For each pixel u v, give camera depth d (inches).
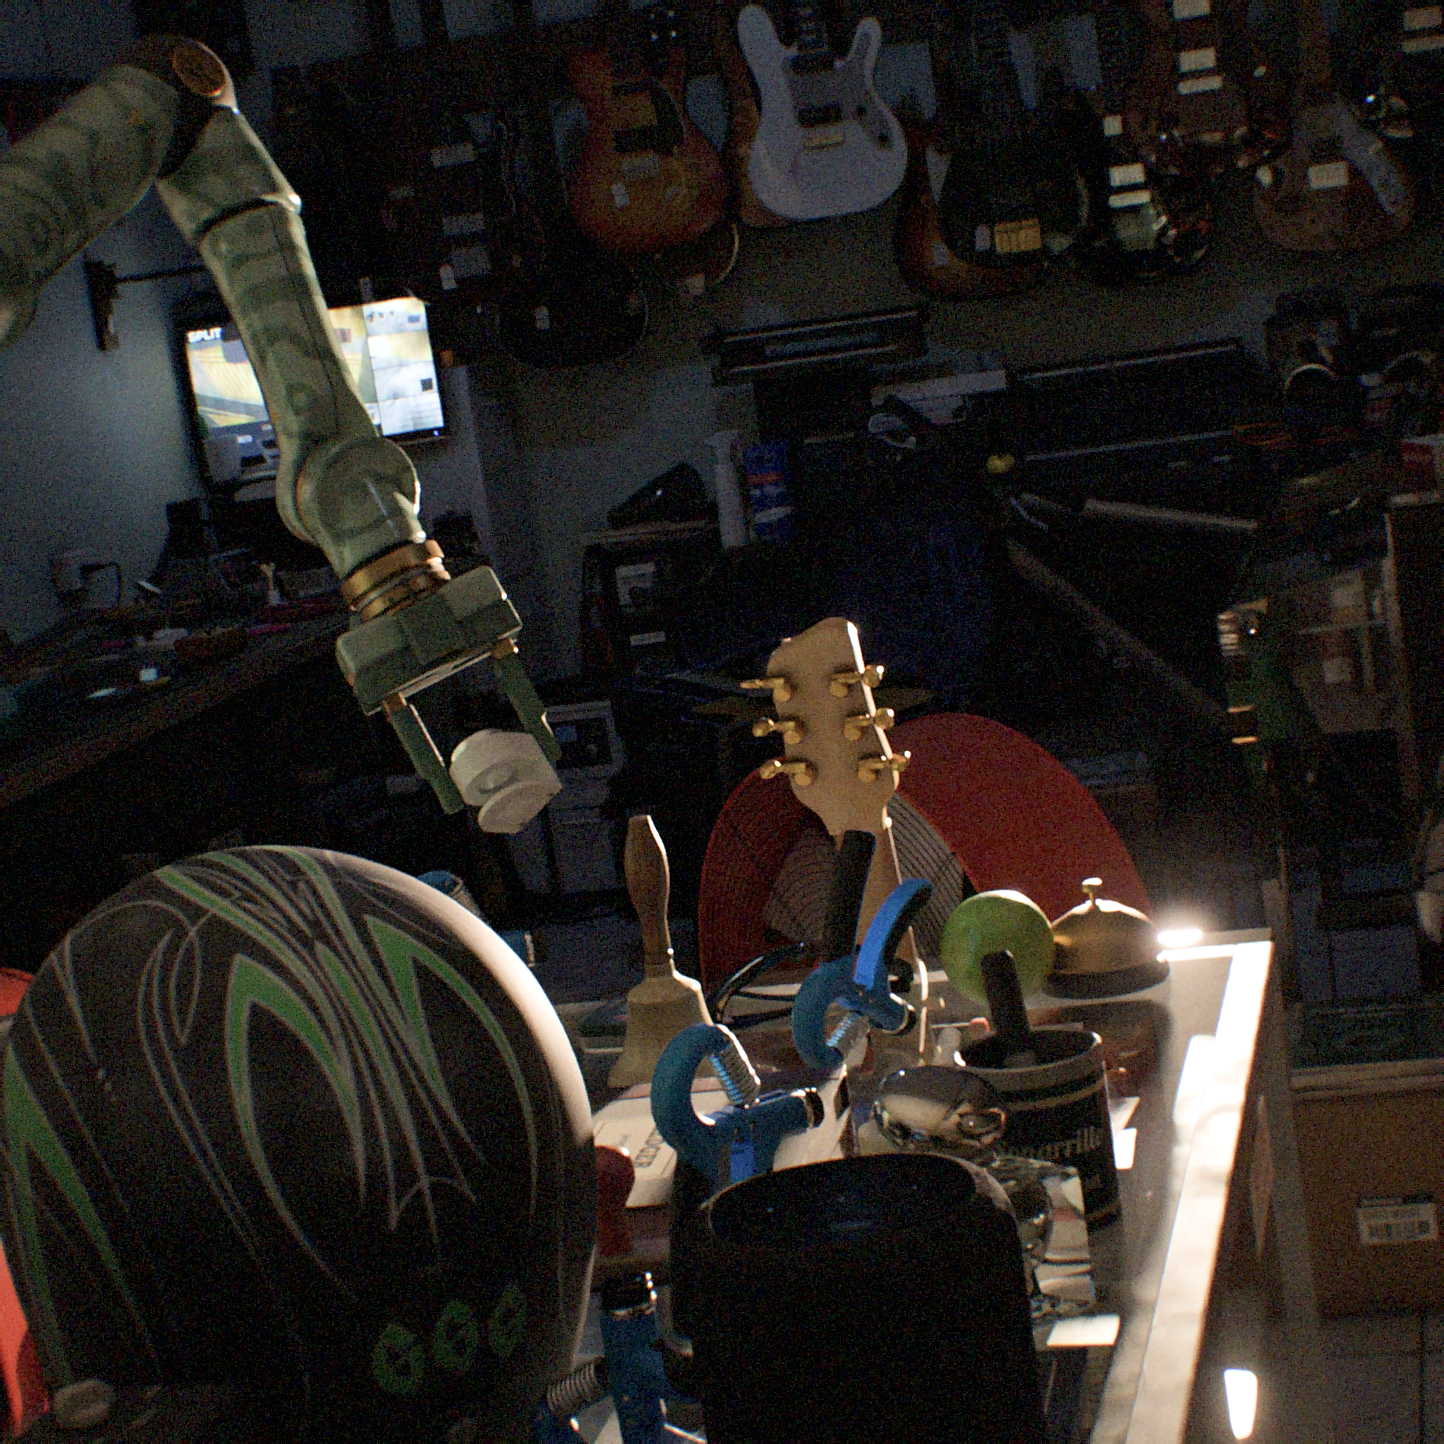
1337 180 243.48
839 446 243.16
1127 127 240.61
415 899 51.01
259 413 253.77
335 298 269.34
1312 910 222.69
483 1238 48.06
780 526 245.19
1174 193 247.47
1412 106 235.25
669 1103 54.84
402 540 77.68
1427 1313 144.55
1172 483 237.48
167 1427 44.96
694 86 259.64
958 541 203.31
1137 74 239.73
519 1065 49.29
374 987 48.52
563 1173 49.59
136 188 77.22
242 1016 47.85
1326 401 220.35
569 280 257.29
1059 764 146.57
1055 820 143.72
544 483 269.25
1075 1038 58.53
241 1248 46.88
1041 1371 49.91
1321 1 241.46
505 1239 48.37
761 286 261.66
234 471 242.90
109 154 76.20
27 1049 49.77
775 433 252.43
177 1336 47.49
